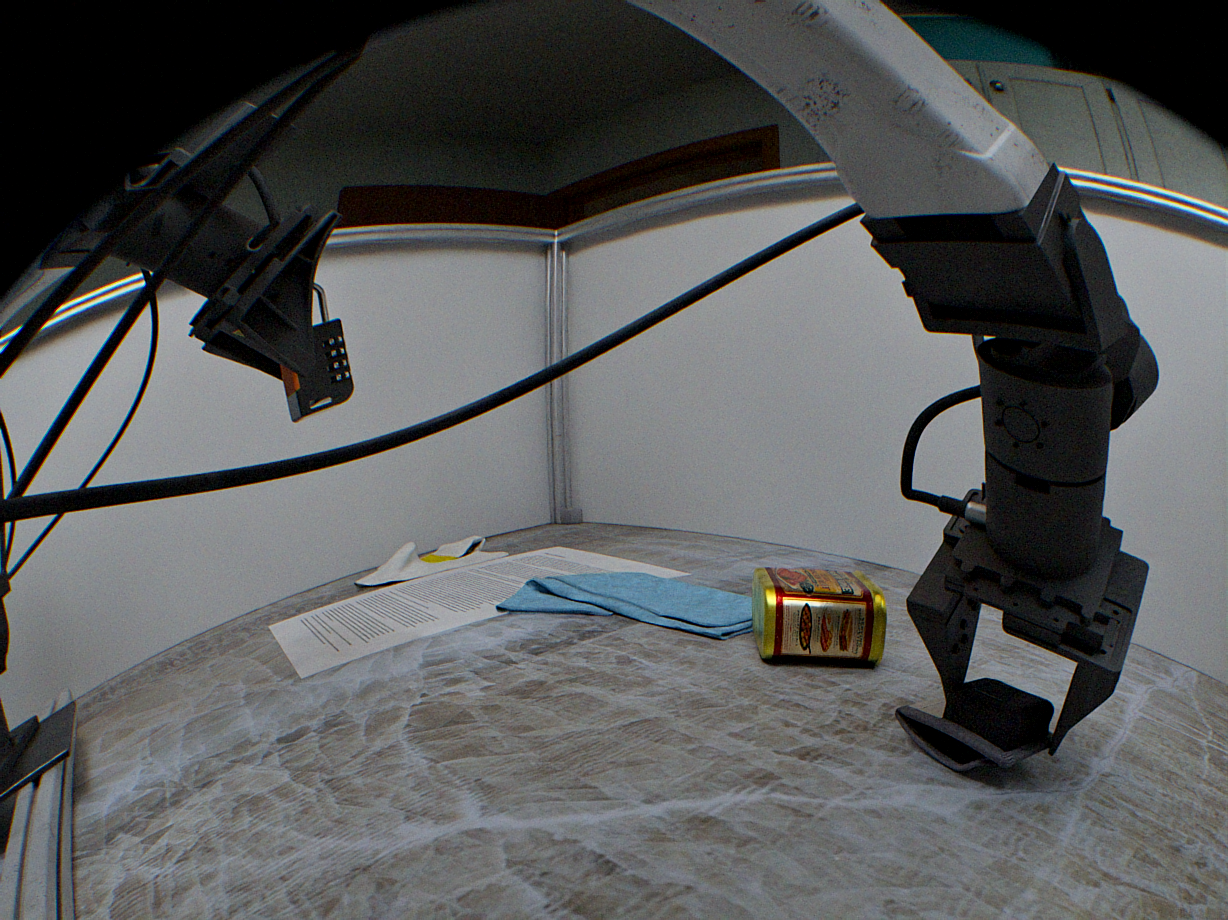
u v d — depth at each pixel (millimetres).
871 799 318
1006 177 88
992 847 288
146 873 274
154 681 565
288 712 429
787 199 530
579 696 417
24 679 501
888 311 576
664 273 712
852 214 156
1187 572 523
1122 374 176
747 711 397
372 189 927
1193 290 307
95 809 335
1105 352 167
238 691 484
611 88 855
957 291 158
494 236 661
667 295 735
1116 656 254
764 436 792
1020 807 316
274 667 526
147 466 521
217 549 679
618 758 349
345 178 906
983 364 185
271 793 333
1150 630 590
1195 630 549
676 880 269
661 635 516
